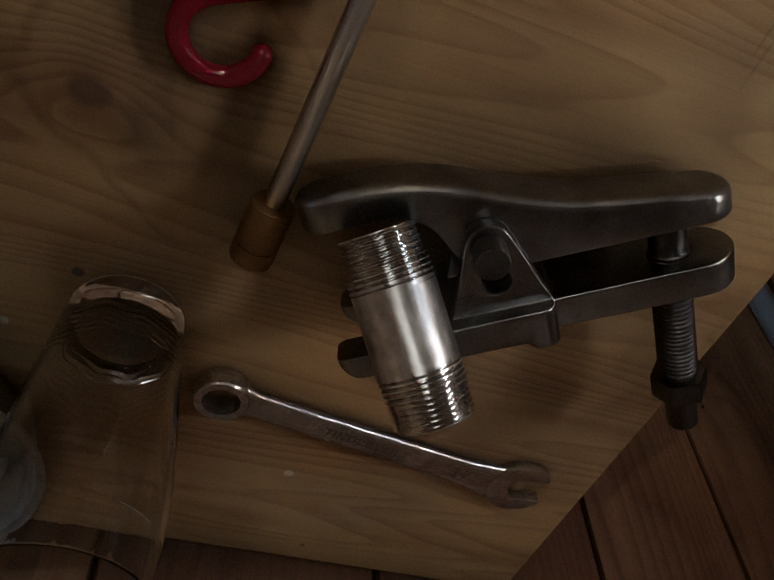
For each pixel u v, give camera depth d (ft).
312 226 1.041
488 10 0.968
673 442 2.473
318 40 0.982
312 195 1.034
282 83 1.016
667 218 1.036
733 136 1.099
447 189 1.013
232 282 1.220
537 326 1.065
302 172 1.102
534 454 1.529
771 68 1.036
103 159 1.073
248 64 0.971
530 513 1.654
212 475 1.521
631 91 1.047
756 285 1.278
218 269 1.203
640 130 1.086
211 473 1.517
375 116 1.052
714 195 1.024
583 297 1.085
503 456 1.528
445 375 0.982
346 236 1.175
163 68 0.995
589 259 1.142
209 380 1.314
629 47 1.008
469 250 1.029
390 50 0.995
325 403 1.407
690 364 1.184
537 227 1.040
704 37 1.004
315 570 1.724
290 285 1.230
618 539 2.099
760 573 2.194
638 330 1.330
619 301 1.090
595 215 1.032
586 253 1.156
